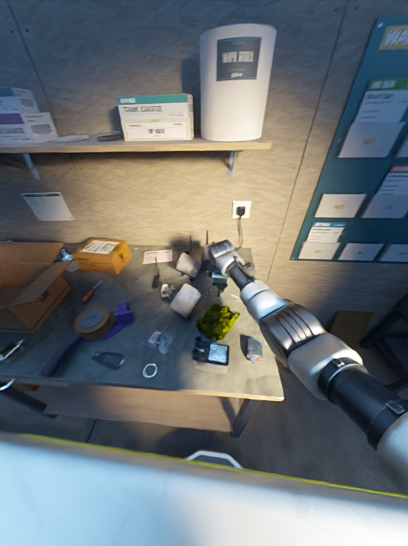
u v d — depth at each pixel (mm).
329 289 1208
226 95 500
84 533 66
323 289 1212
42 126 659
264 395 510
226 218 953
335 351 274
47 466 79
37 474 78
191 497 72
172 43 591
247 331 656
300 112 671
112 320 683
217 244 576
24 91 614
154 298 782
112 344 632
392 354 1318
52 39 607
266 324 353
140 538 65
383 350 1381
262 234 994
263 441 1103
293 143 731
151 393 1175
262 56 462
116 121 732
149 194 906
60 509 71
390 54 565
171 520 68
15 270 775
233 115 523
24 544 65
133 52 610
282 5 529
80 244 1116
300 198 861
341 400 240
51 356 559
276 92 643
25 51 629
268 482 76
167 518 68
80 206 976
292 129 704
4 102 591
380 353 1475
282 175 806
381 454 184
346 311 1323
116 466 79
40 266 754
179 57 609
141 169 837
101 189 910
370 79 601
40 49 623
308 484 77
